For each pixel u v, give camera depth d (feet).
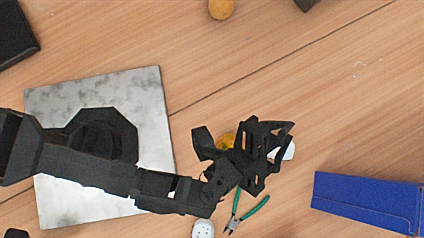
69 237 2.966
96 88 3.018
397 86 3.016
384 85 3.020
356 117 3.000
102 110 2.969
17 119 1.577
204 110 3.038
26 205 3.000
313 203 2.901
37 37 3.139
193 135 1.941
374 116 2.997
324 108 3.014
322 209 2.796
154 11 3.133
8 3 3.040
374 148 2.972
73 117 2.970
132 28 3.123
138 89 3.008
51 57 3.118
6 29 3.018
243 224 2.941
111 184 1.565
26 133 1.526
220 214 2.953
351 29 3.073
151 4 3.140
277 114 3.020
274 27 3.092
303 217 2.933
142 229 2.957
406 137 2.973
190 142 3.016
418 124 2.981
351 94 3.020
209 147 1.868
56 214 2.926
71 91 3.021
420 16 3.069
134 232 2.957
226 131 3.017
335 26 3.079
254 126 1.685
